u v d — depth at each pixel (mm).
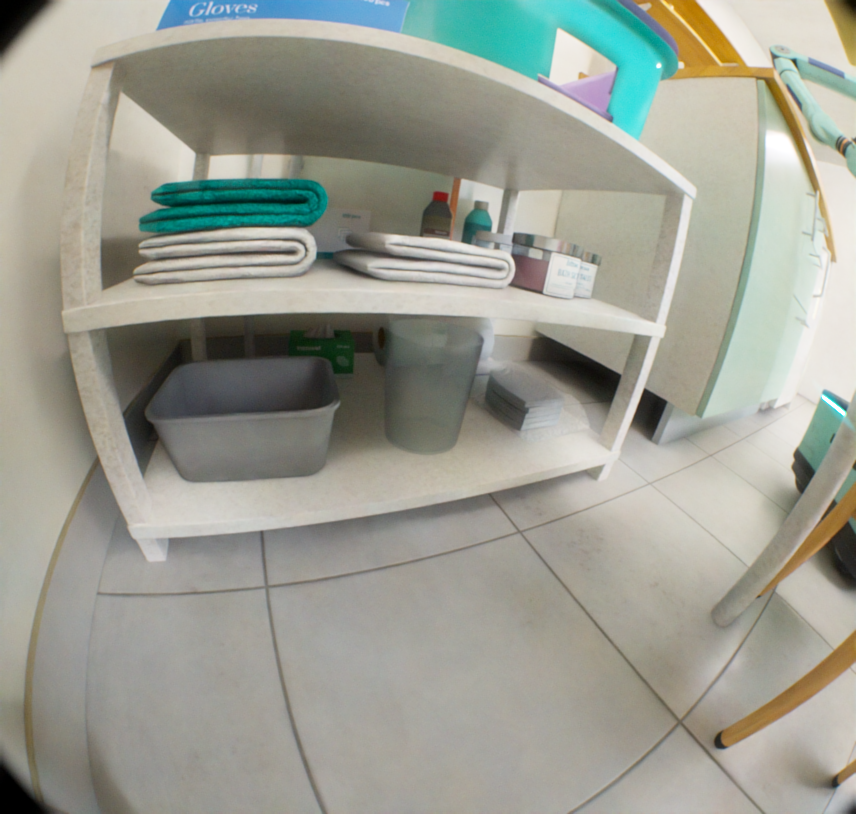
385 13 163
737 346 544
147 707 135
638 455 640
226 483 326
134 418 384
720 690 206
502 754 179
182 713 147
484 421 546
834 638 205
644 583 352
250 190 221
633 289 711
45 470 166
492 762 172
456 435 496
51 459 178
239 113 257
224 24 97
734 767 117
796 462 571
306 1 129
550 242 374
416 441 466
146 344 449
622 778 146
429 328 662
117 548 257
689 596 330
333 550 351
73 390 227
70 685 93
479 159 467
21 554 106
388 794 140
